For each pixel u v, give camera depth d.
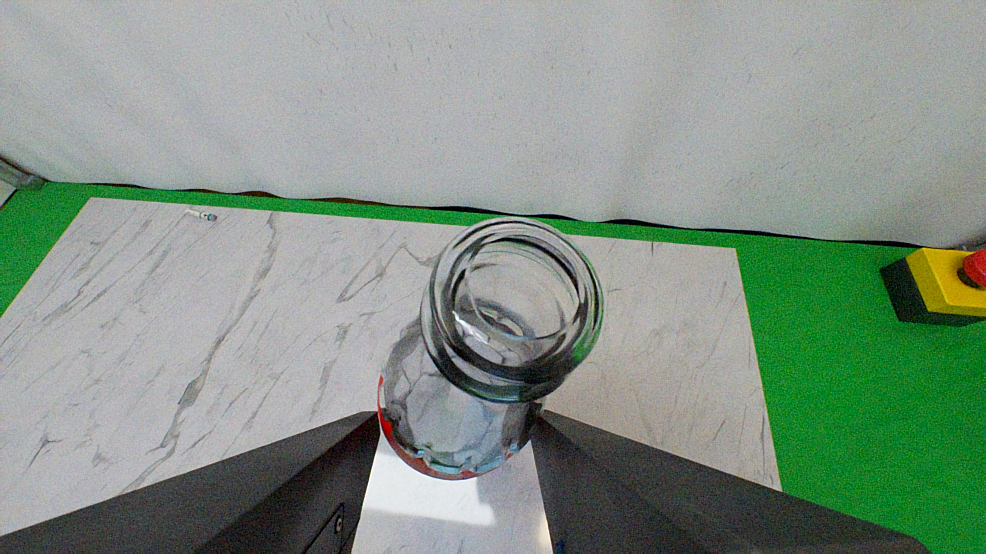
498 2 0.259
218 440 0.371
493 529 0.327
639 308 0.416
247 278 0.457
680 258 0.443
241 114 0.385
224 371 0.404
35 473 0.364
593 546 0.066
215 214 0.506
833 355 0.385
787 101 0.296
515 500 0.337
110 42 0.331
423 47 0.301
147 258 0.478
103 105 0.402
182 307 0.443
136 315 0.441
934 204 0.378
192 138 0.435
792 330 0.399
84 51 0.335
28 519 0.345
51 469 0.365
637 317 0.411
